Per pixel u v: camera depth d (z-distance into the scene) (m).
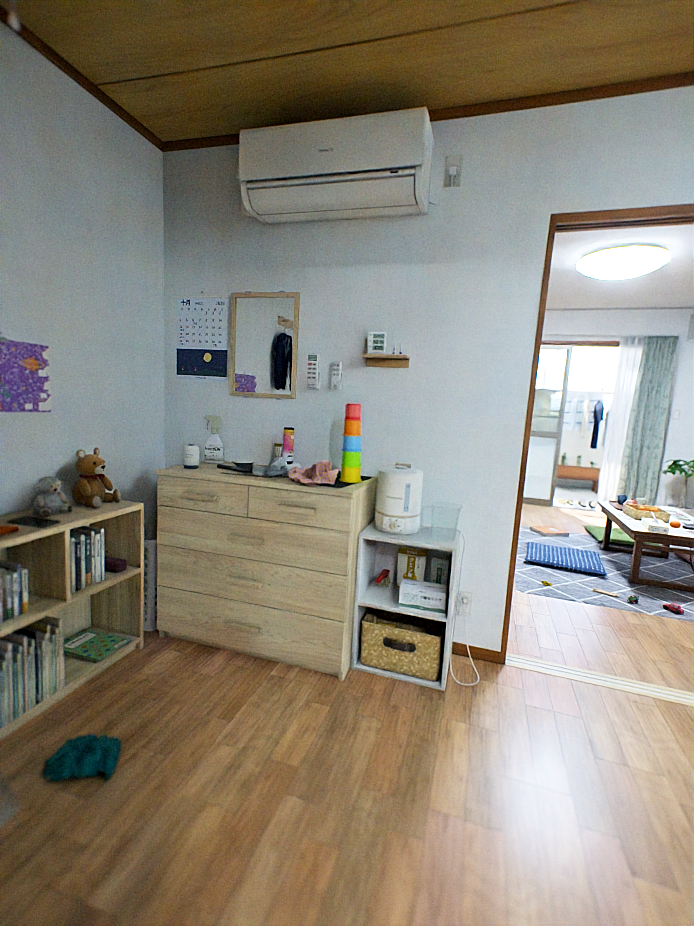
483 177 1.958
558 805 1.424
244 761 1.512
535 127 1.883
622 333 5.258
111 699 1.777
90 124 1.976
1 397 1.715
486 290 2.004
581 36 1.571
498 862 1.237
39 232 1.802
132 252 2.247
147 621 2.274
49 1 1.571
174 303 2.467
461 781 1.486
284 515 1.929
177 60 1.785
